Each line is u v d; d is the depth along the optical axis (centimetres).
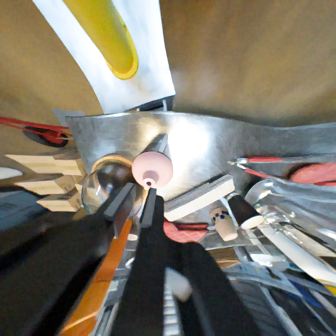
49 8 22.7
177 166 23.7
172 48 64.1
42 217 124.1
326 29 68.7
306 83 79.4
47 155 72.8
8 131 95.5
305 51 71.1
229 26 61.8
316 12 65.4
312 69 75.9
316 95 84.4
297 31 66.8
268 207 29.6
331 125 19.2
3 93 80.9
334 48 73.0
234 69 70.6
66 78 72.6
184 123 18.8
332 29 69.2
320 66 75.9
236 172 25.1
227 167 24.2
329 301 182.5
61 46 65.9
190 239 37.4
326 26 68.2
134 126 18.8
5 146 103.8
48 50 67.4
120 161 21.4
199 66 69.6
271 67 72.0
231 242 40.4
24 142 100.9
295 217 28.8
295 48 69.7
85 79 72.4
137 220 36.0
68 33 23.5
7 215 122.3
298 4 63.1
